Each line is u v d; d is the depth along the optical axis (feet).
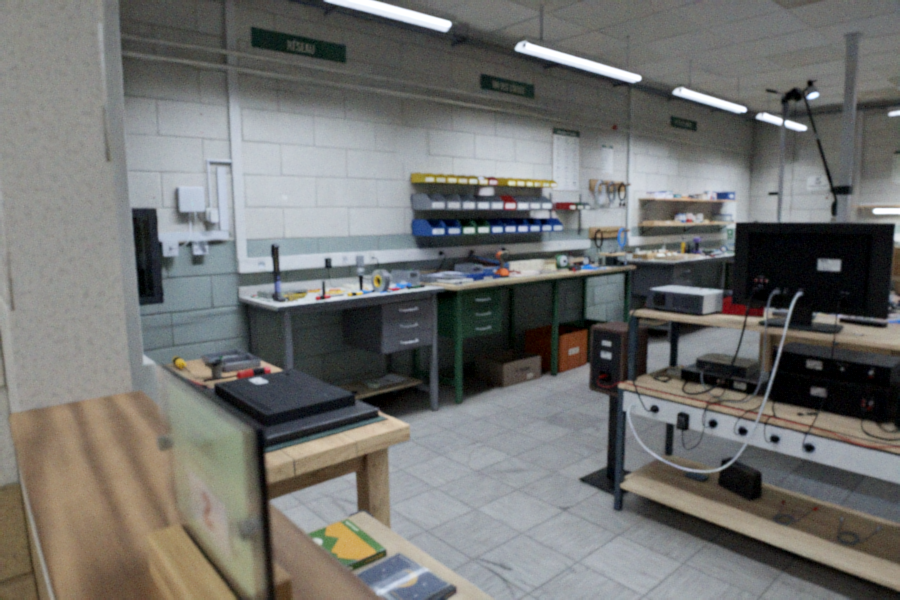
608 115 20.256
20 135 2.526
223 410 1.126
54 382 2.710
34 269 2.614
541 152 18.119
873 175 24.696
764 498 8.231
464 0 13.092
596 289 20.762
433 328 13.432
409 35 14.441
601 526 8.465
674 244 24.177
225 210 11.800
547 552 7.825
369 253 14.092
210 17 11.284
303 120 12.820
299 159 12.852
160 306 11.230
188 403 1.298
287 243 12.864
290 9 12.349
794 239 7.125
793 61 18.172
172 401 1.403
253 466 1.034
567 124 18.831
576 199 19.508
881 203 24.027
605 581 7.154
